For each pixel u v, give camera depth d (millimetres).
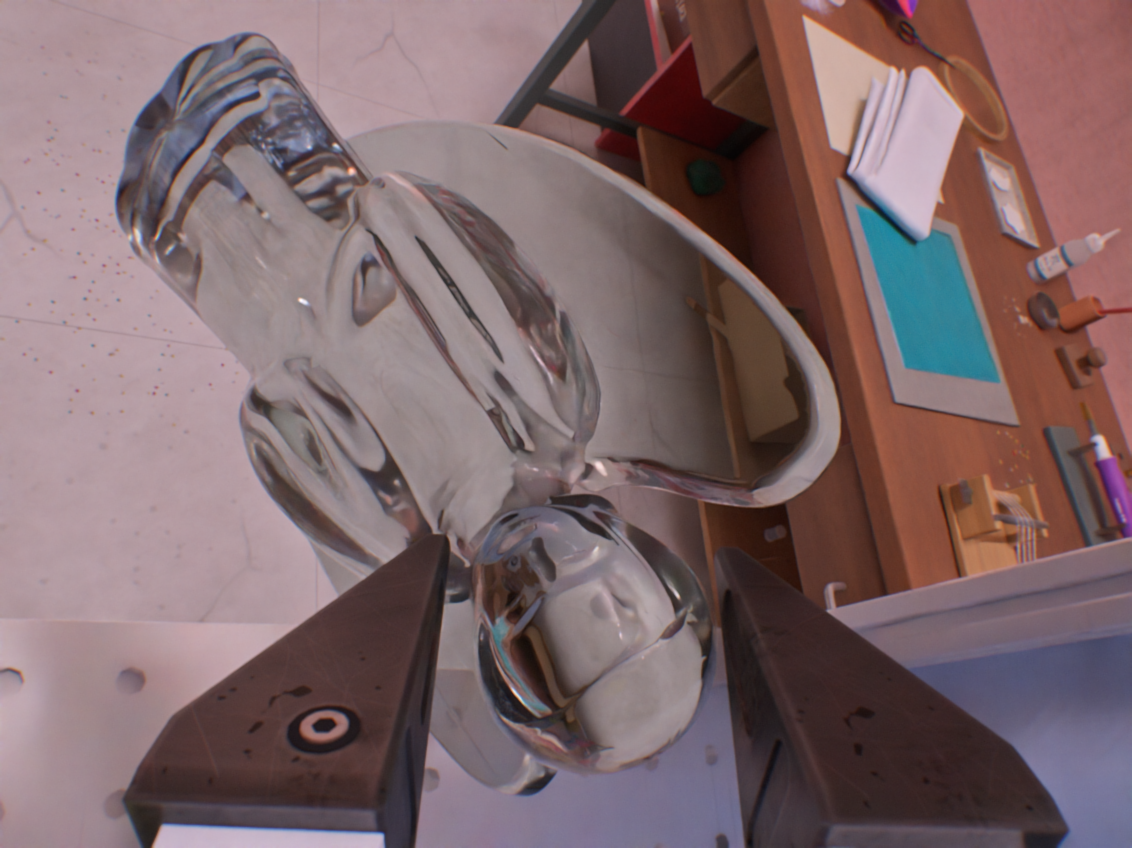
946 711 102
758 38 1099
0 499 1111
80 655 388
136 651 401
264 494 1304
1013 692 503
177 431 1267
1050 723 477
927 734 98
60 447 1173
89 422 1204
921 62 1299
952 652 460
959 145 1264
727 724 575
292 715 95
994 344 1085
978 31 1491
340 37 1716
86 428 1199
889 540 853
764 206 1913
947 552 878
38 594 1097
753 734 116
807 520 960
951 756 94
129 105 1411
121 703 390
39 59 1354
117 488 1194
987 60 1460
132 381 1257
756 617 121
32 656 378
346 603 118
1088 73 1317
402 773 102
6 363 1173
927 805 87
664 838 518
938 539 878
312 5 1706
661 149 1853
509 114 1771
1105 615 396
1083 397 1188
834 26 1178
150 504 1210
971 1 1509
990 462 988
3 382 1162
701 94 1891
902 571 837
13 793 357
